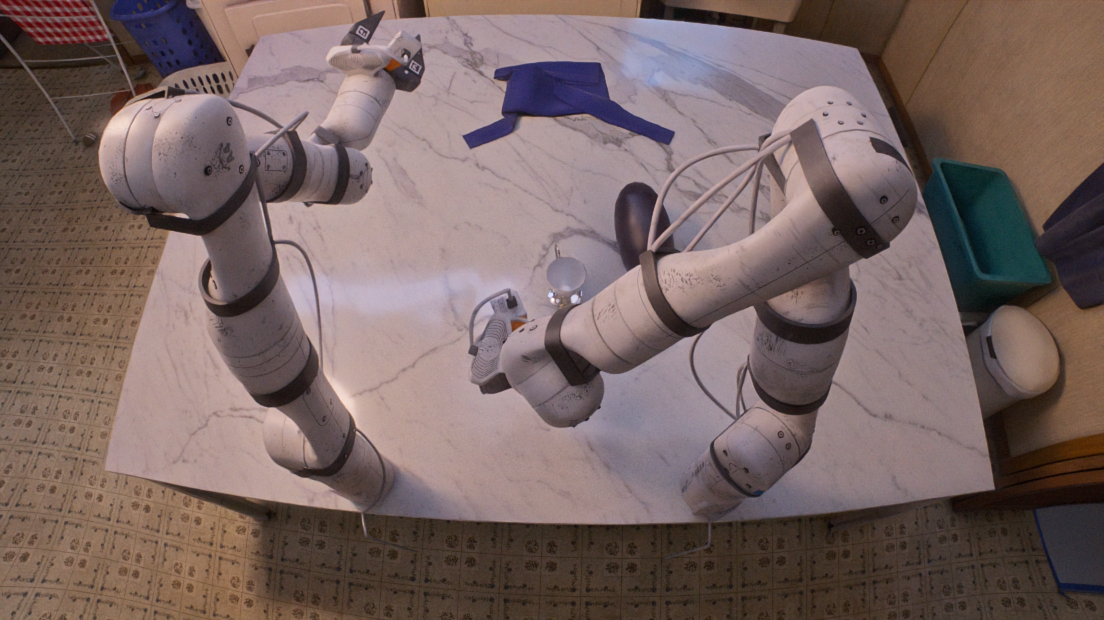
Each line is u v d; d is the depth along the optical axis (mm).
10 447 1661
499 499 938
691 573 1550
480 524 1620
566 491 945
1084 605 1433
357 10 1585
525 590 1535
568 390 522
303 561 1552
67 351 1841
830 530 1579
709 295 409
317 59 1435
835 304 462
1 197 2215
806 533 1588
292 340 530
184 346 1055
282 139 532
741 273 386
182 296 1107
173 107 341
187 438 970
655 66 1400
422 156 1261
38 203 2192
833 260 362
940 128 2066
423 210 1195
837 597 1490
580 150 1266
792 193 355
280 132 451
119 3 1958
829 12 2341
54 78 2630
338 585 1525
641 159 1256
